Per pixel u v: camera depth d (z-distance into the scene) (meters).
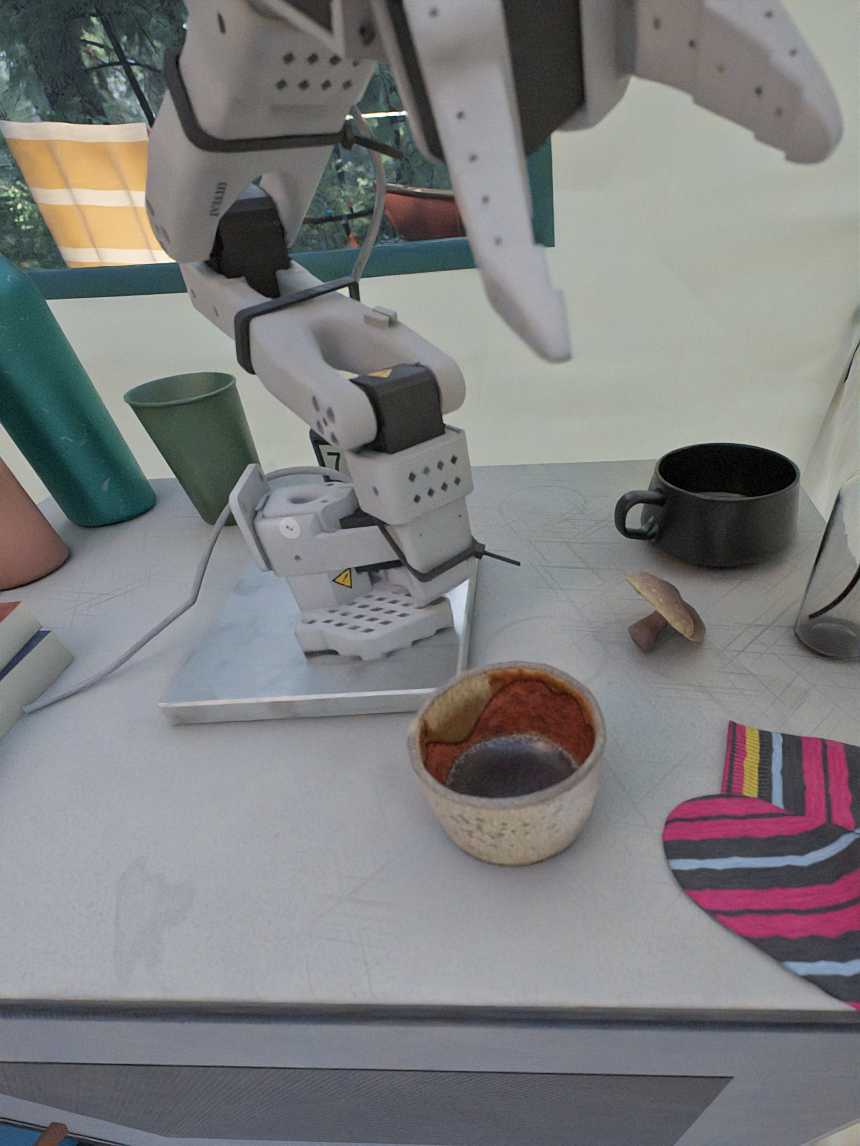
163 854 0.247
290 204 0.248
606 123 0.417
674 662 0.321
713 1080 0.267
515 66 0.125
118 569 0.428
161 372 0.570
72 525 0.486
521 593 0.378
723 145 0.433
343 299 0.265
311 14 0.130
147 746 0.294
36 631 0.334
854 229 0.490
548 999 0.198
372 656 0.308
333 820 0.255
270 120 0.195
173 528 0.473
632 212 0.466
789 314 0.546
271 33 0.159
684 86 0.129
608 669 0.319
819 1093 0.286
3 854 0.251
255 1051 0.253
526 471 0.520
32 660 0.323
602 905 0.221
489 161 0.113
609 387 0.592
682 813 0.245
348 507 0.294
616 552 0.410
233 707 0.294
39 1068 0.290
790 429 0.650
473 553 0.296
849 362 0.584
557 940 0.212
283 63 0.170
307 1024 0.220
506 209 0.112
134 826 0.259
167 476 0.678
